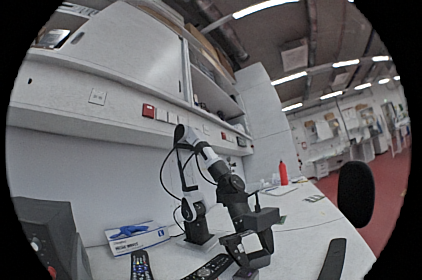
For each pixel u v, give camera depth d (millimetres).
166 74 523
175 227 534
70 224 123
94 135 328
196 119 686
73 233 120
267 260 179
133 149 516
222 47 2263
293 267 134
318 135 4010
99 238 254
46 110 112
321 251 130
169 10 671
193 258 267
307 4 622
